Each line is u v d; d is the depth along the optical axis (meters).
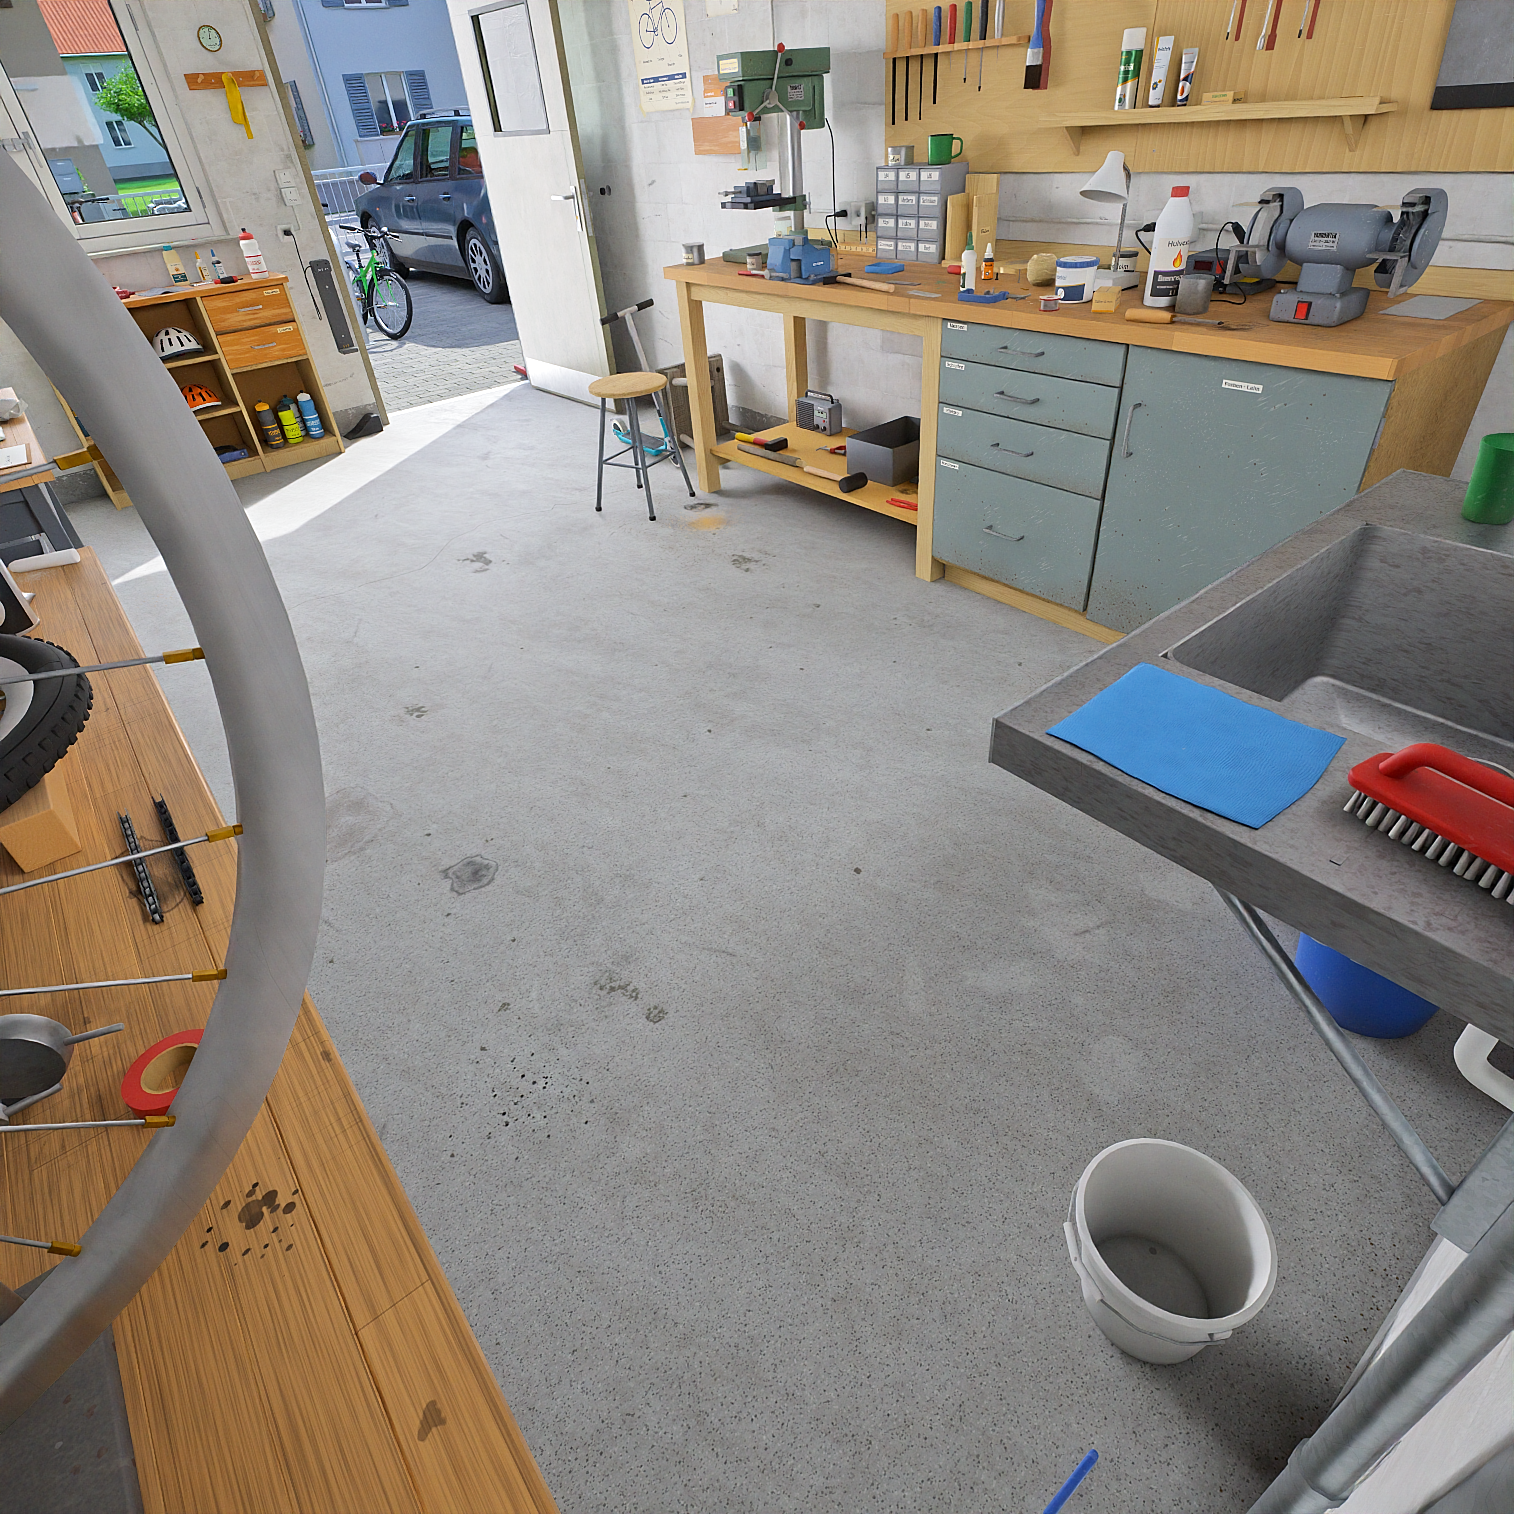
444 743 2.466
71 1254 0.346
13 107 3.794
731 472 4.095
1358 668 1.233
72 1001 0.652
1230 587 1.033
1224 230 2.462
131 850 0.776
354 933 1.904
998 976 1.693
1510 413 2.146
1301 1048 1.525
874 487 3.286
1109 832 1.989
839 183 3.421
